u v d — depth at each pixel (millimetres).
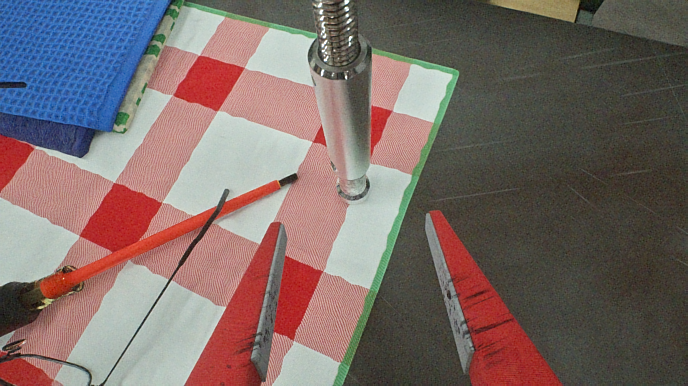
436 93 255
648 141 228
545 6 963
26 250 240
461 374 191
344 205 231
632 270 202
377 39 278
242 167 248
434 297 206
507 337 81
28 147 270
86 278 216
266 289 101
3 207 254
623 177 221
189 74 282
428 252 216
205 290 219
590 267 204
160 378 204
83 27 282
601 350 189
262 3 303
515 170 229
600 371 186
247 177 244
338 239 223
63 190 254
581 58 255
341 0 92
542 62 257
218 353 85
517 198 223
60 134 258
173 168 252
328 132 150
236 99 269
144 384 203
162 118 269
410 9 286
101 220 243
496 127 242
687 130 228
